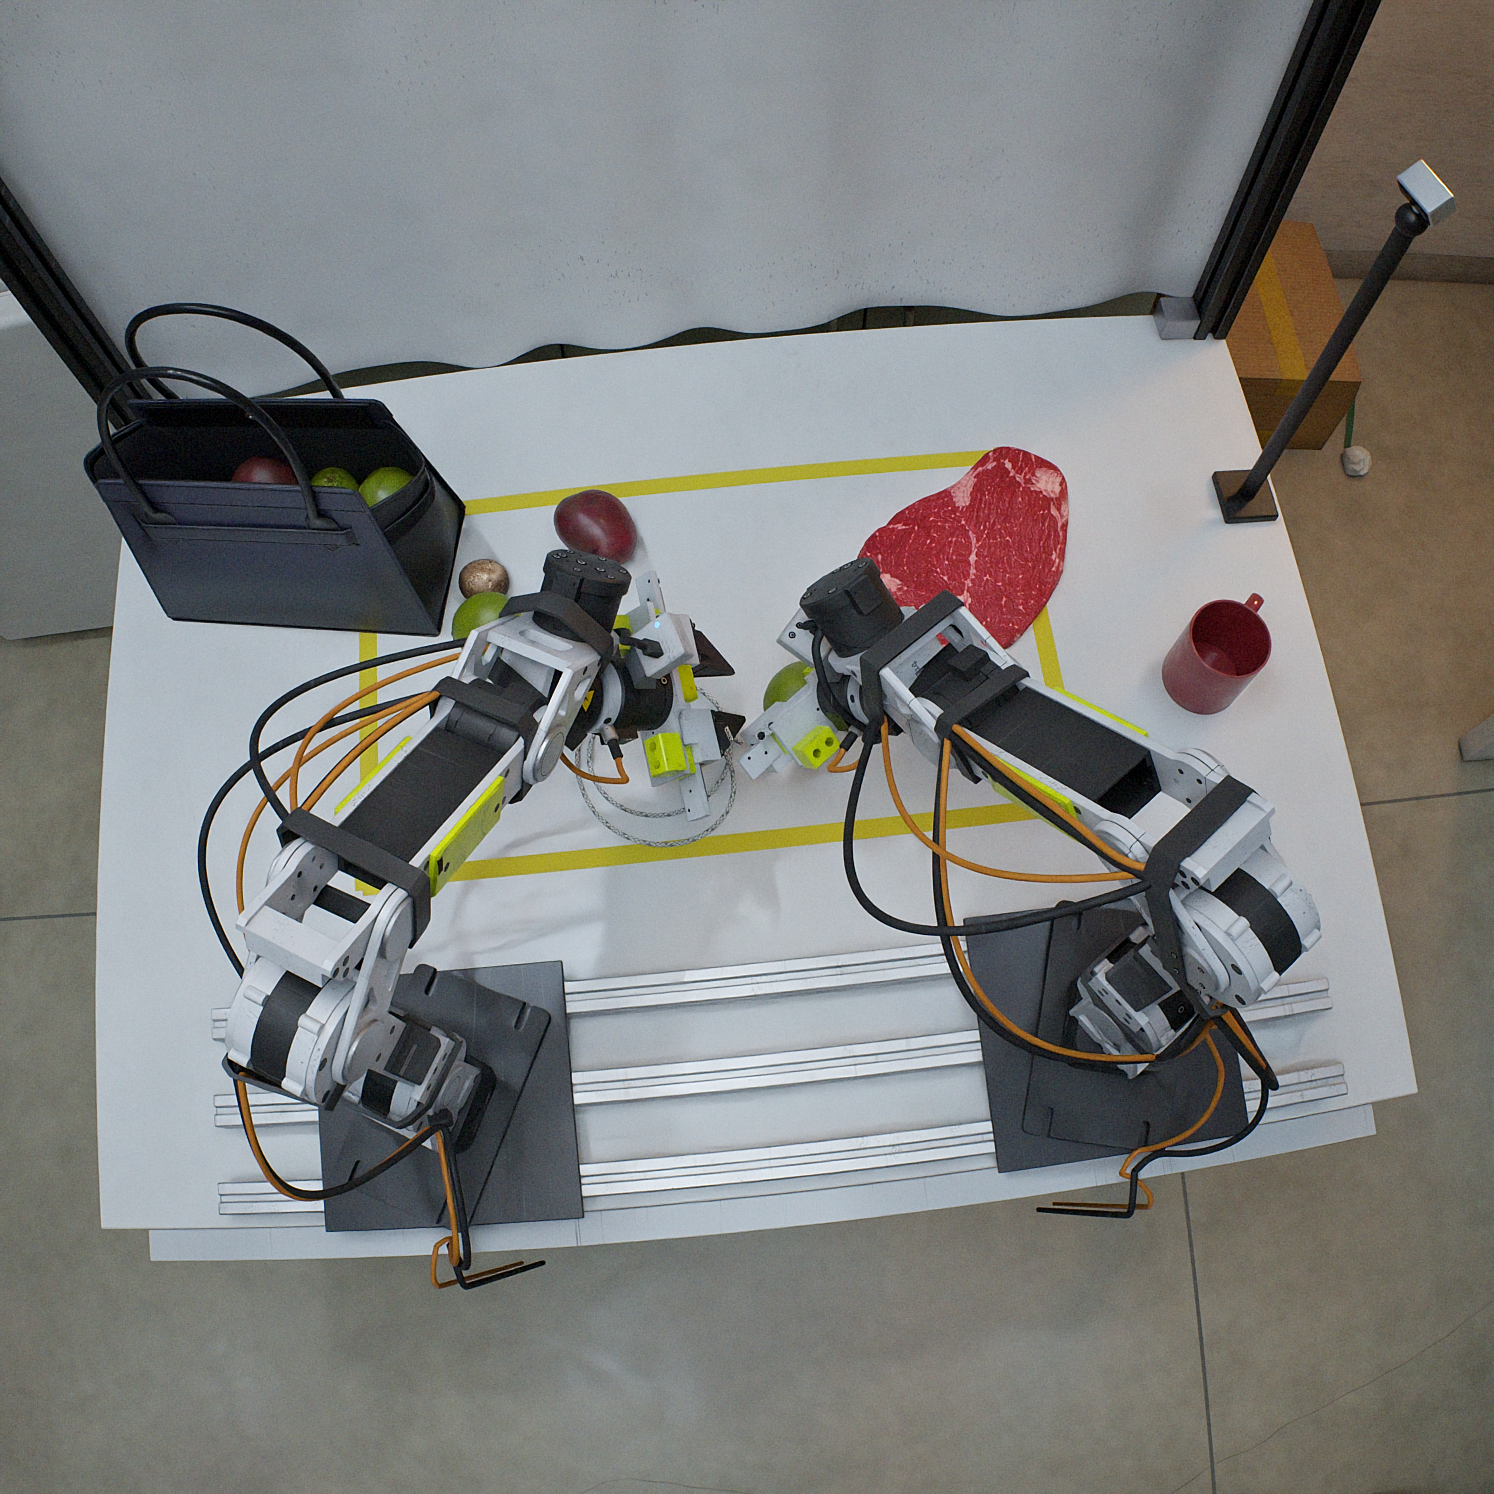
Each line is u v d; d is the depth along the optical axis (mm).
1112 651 1260
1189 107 1112
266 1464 1659
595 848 1205
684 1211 1101
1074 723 810
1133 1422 1666
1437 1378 1661
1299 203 2100
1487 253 2218
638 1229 1096
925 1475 1652
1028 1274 1743
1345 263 2253
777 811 1214
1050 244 1277
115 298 1194
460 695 834
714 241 1251
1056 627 1269
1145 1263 1742
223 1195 1079
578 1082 1106
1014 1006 1115
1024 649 1262
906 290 1374
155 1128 1123
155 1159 1113
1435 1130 1786
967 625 885
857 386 1364
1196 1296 1722
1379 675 2027
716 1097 1130
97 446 1123
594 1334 1727
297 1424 1680
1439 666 2031
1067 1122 1072
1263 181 1128
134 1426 1672
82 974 1901
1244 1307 1714
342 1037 718
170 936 1183
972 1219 1771
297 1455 1665
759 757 1049
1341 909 1172
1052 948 1121
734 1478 1656
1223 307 1338
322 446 1174
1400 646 2043
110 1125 1123
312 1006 711
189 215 1093
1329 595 2075
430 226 1160
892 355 1377
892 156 1168
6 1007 1883
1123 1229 1759
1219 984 735
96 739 2029
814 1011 1153
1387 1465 1622
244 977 727
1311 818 1201
